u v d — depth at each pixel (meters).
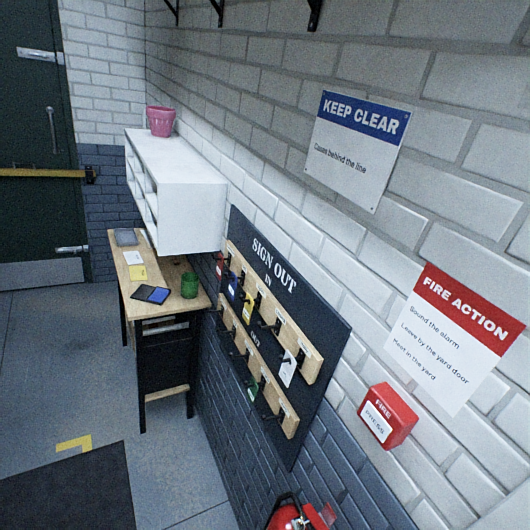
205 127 1.369
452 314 0.512
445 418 0.545
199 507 1.633
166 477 1.722
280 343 0.986
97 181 2.492
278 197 0.932
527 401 0.438
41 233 2.521
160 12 1.764
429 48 0.501
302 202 0.833
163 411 2.026
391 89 0.565
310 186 0.796
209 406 1.808
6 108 2.037
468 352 0.496
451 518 0.559
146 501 1.618
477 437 0.501
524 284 0.423
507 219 0.434
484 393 0.484
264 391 1.082
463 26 0.453
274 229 0.969
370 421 0.632
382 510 0.703
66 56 2.025
